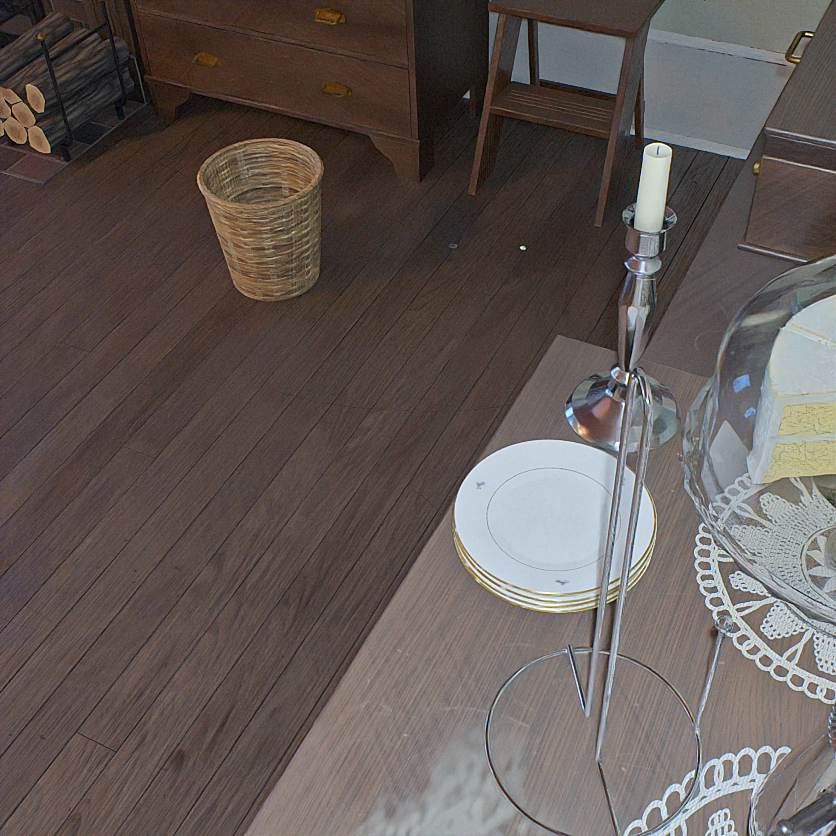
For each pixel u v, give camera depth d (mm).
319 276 2660
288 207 2401
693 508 930
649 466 965
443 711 805
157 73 3106
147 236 2801
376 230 2784
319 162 2483
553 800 754
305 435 2288
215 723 1829
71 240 2801
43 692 1882
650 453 976
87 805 1736
